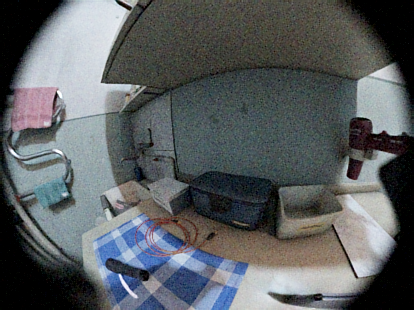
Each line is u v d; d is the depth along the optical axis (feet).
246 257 0.459
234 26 0.312
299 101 0.780
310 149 0.830
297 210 0.734
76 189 0.947
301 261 0.230
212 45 0.556
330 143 0.639
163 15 0.177
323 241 0.252
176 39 0.425
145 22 0.183
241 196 0.716
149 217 0.937
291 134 0.938
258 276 0.270
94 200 1.374
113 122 1.998
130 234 0.609
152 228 0.765
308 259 0.211
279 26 0.204
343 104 0.395
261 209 0.641
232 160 1.373
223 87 1.195
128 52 0.373
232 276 0.318
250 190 0.770
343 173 0.529
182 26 0.301
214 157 1.489
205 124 1.442
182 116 1.596
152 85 1.190
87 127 1.282
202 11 0.194
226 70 1.056
